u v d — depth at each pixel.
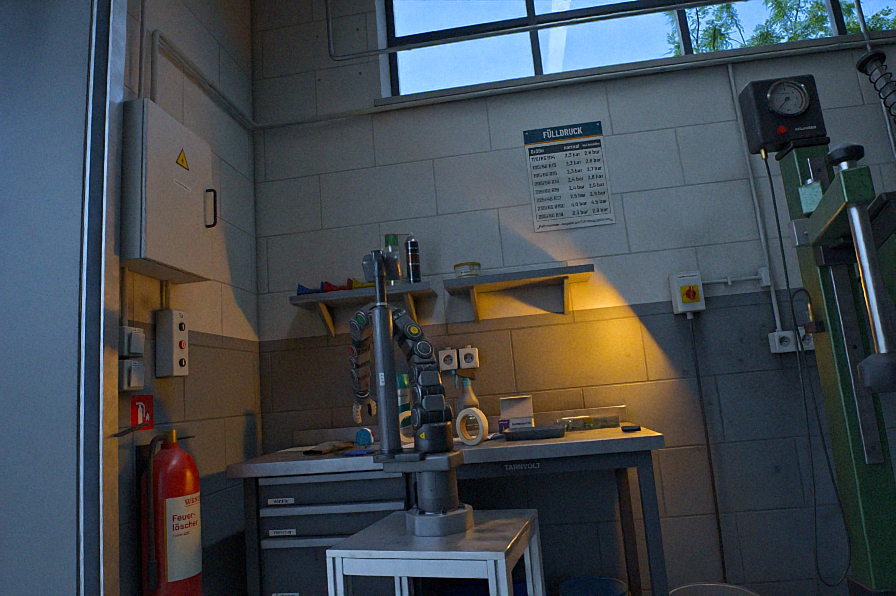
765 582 1.973
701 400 2.063
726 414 2.080
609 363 2.166
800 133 1.563
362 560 1.240
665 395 2.120
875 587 1.366
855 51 2.219
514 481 2.146
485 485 2.158
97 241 1.460
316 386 2.307
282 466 1.698
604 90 2.336
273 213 2.452
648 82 2.316
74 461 1.329
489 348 2.236
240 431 2.134
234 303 2.196
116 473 1.367
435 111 2.423
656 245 2.210
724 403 2.086
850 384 1.447
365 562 1.237
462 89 2.390
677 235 2.205
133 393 1.557
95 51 1.516
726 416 2.078
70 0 1.545
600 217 2.253
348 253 2.377
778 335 2.048
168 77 1.887
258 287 2.409
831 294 1.487
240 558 2.026
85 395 1.363
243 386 2.197
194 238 1.716
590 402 2.153
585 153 2.301
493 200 2.327
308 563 1.687
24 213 1.456
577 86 2.355
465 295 2.282
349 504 1.678
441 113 2.418
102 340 1.374
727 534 2.016
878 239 1.807
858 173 0.863
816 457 2.014
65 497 1.318
